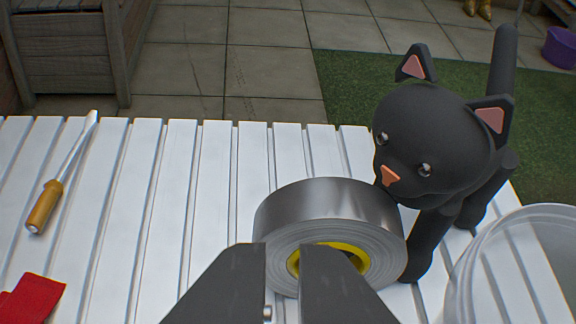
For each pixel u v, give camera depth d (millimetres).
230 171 571
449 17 2825
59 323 397
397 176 339
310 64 2176
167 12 2416
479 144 322
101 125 602
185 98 1877
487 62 2448
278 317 448
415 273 462
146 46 2141
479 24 2823
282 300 463
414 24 2662
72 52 1581
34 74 1627
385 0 2871
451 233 538
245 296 129
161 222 500
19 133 572
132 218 499
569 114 2188
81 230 477
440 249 533
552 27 2600
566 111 2204
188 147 591
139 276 461
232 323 118
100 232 493
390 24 2614
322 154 611
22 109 1716
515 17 2788
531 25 2983
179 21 2353
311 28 2448
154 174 566
